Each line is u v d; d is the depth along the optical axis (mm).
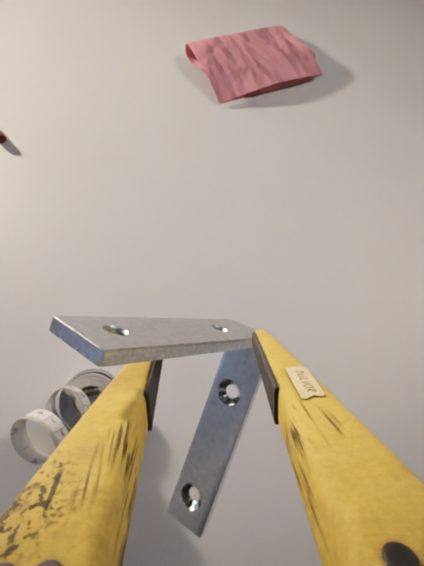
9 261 303
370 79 461
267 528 232
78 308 289
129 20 477
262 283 313
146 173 359
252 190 360
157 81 425
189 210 343
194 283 308
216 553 224
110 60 436
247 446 253
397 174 387
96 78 419
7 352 269
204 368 275
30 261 305
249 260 323
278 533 231
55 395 246
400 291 321
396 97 448
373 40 503
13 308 285
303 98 433
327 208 358
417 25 530
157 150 375
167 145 379
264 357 115
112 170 357
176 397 264
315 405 86
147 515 230
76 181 348
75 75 418
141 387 99
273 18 508
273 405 99
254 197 357
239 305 302
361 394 276
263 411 264
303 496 75
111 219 331
